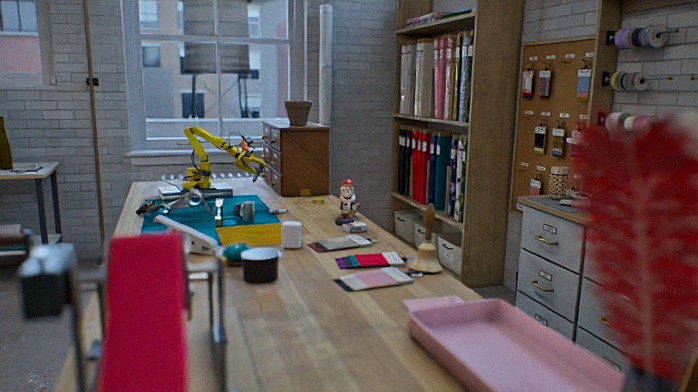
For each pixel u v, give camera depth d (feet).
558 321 8.255
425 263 4.256
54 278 1.874
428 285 4.011
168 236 2.102
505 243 12.258
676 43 7.933
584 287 7.690
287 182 7.039
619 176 1.652
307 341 3.109
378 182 15.969
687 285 1.692
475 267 12.136
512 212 11.834
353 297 3.763
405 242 14.952
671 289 1.737
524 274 9.010
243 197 7.013
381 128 15.665
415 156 14.444
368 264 4.372
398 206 15.916
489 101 11.421
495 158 11.739
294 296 3.766
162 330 1.783
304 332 3.221
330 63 14.453
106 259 1.968
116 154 13.622
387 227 16.349
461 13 12.003
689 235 1.575
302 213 6.198
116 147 13.590
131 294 1.879
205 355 2.812
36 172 11.398
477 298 3.777
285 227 4.820
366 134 15.560
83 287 2.747
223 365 2.238
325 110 14.637
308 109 7.095
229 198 6.940
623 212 1.719
